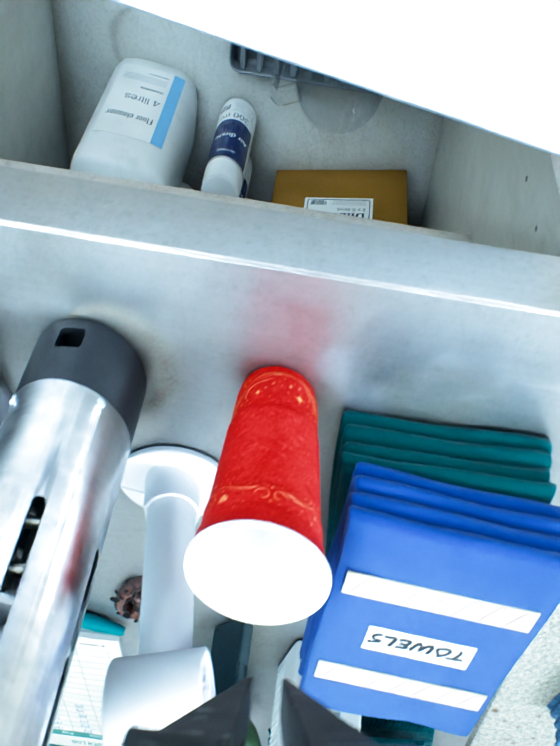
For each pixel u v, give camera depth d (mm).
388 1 402
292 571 431
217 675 613
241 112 1170
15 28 1022
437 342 431
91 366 428
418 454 453
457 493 435
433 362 441
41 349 439
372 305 421
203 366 463
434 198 1184
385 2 402
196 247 415
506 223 725
